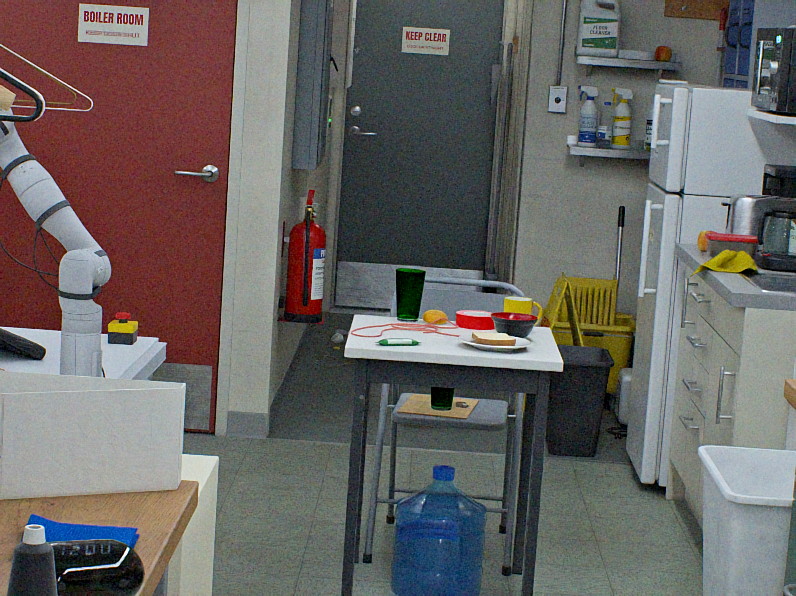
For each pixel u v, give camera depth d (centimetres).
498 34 1031.6
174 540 250.4
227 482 642.2
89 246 431.9
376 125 1040.0
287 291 729.8
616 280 820.3
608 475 690.4
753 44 697.8
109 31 692.6
